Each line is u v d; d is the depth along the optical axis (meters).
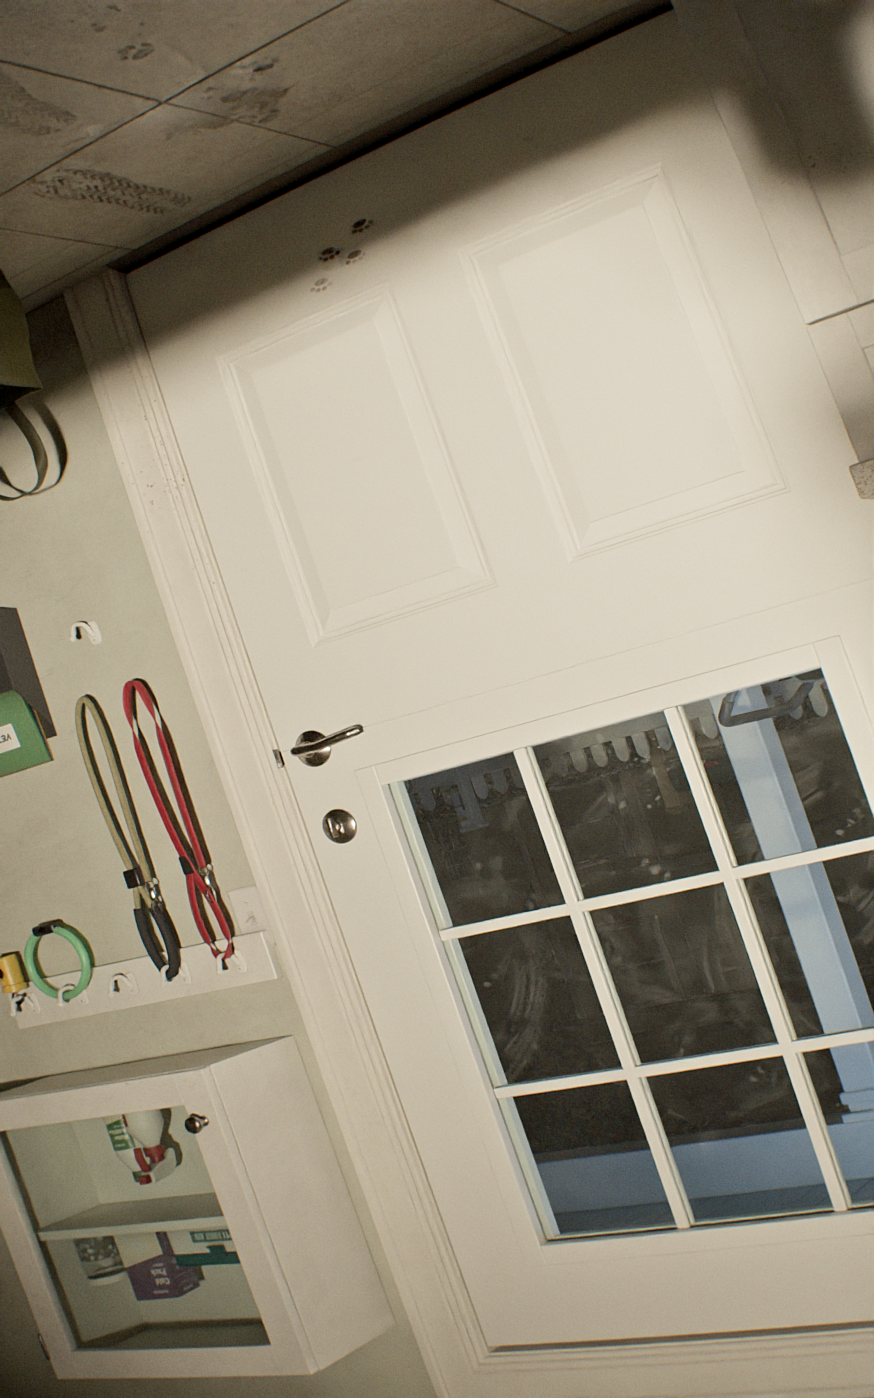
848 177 1.665
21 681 3.035
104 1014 3.085
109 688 2.989
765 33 1.687
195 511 2.851
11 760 3.094
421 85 2.442
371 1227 2.836
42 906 3.132
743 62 1.695
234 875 2.895
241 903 2.887
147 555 2.886
